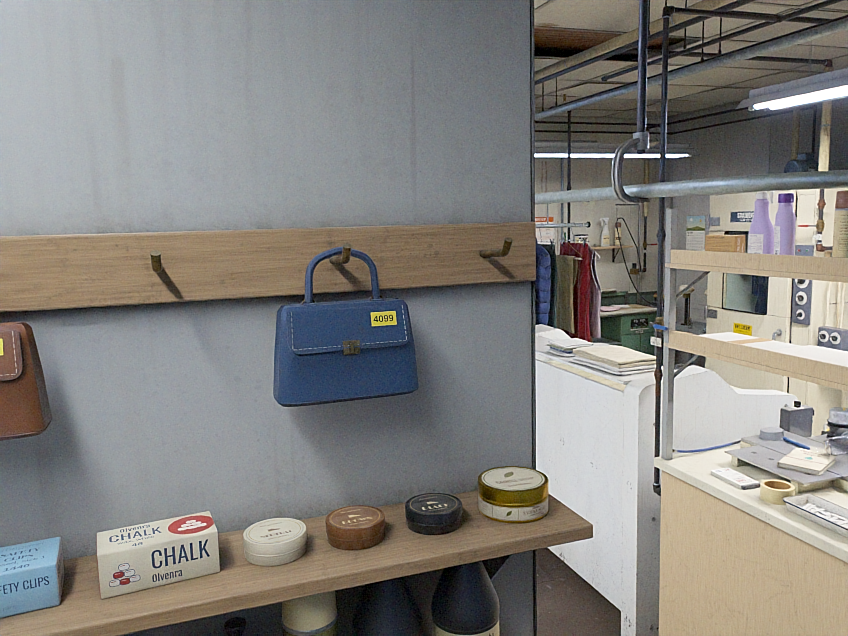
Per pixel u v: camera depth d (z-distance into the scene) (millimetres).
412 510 859
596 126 6989
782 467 2474
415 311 928
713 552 2505
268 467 886
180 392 839
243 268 825
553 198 2090
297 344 781
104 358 806
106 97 776
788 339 4577
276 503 895
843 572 2012
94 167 780
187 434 848
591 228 7108
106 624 684
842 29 2599
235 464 871
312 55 845
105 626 684
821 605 2091
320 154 862
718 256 2377
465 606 869
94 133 776
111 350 808
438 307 939
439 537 841
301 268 849
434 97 902
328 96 857
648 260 7387
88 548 825
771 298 4651
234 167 830
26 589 700
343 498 925
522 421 1003
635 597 2915
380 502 943
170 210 812
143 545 735
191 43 799
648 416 2825
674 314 2644
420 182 910
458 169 925
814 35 2702
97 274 774
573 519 882
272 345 870
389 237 881
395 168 896
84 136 773
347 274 869
